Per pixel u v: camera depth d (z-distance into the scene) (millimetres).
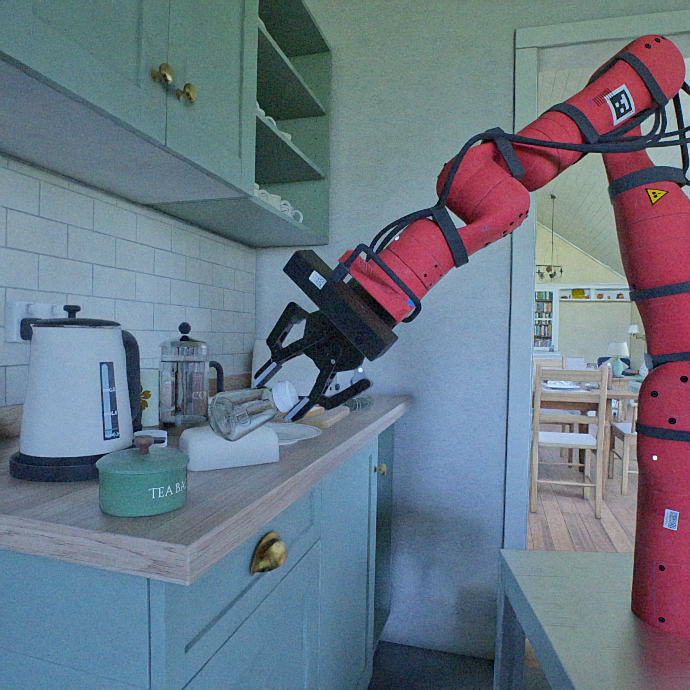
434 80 1780
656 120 588
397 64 1816
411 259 552
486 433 1757
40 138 882
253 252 1958
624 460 3706
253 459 804
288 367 1630
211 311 1680
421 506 1825
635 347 10555
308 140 1884
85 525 534
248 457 799
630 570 782
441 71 1773
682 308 647
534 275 1701
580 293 11156
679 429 604
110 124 822
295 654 903
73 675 553
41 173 1029
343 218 1884
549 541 2836
